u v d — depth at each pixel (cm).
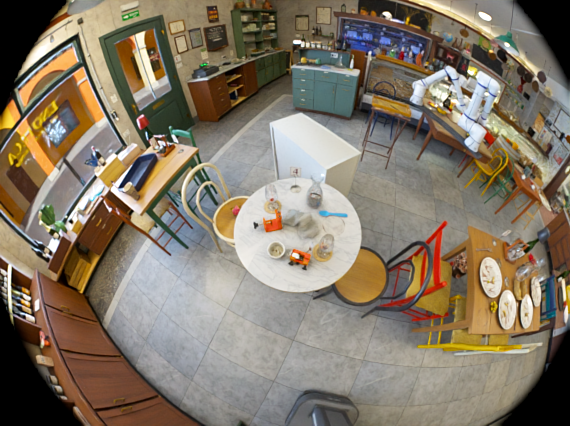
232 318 127.3
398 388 81.0
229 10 228.7
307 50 250.0
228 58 312.9
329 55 245.0
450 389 62.7
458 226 167.0
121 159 158.9
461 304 80.6
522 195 192.6
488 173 161.0
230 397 84.7
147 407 44.2
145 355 94.6
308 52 252.7
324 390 90.1
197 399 78.6
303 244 86.1
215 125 304.7
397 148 252.7
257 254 83.4
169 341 108.6
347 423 47.2
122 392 40.6
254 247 85.4
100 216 139.8
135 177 120.3
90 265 130.9
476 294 59.3
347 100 265.1
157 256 157.6
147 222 129.2
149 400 53.7
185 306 130.3
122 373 59.9
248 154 245.3
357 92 297.2
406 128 294.4
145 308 123.6
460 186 205.8
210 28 222.9
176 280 144.1
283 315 129.7
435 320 111.9
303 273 78.0
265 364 105.1
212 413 71.9
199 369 97.3
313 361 106.2
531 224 147.6
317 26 363.1
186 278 146.1
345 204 99.0
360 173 218.8
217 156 246.9
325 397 75.3
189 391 82.3
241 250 84.5
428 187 204.4
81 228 113.3
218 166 233.7
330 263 80.3
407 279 139.8
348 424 46.1
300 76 260.6
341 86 249.7
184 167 133.8
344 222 92.5
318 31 376.0
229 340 115.9
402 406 68.0
